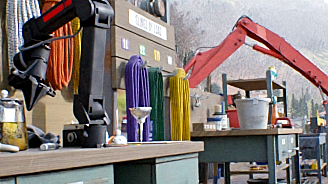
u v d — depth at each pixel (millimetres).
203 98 3639
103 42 1378
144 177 1650
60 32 1842
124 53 2394
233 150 3009
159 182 1661
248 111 2989
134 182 1661
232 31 12929
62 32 1894
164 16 4079
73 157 1129
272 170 2881
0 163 894
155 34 2776
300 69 13434
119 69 2334
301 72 13433
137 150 1456
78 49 1989
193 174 2000
